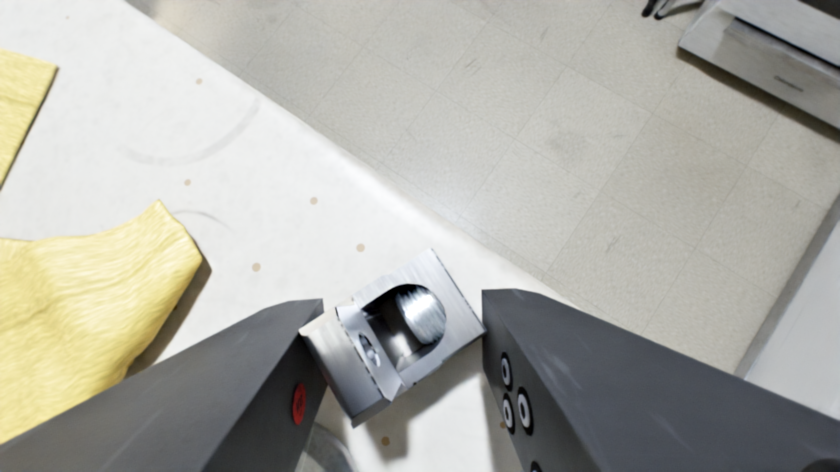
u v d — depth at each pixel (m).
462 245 0.123
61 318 0.113
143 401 0.055
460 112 1.107
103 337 0.110
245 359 0.066
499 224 1.038
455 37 1.153
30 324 0.118
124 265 0.125
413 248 0.125
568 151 1.060
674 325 0.956
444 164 1.082
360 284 0.124
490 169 1.068
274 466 0.060
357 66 1.161
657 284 0.977
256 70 1.187
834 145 1.005
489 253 0.123
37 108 0.145
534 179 1.053
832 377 0.719
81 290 0.116
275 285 0.126
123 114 0.143
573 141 1.064
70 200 0.138
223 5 1.242
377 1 1.198
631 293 0.978
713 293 0.962
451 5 1.174
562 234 1.020
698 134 1.040
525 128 1.082
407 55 1.155
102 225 0.135
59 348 0.115
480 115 1.100
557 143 1.067
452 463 0.112
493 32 1.146
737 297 0.956
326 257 0.126
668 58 1.087
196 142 0.138
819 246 0.930
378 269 0.124
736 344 0.937
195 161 0.137
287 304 0.095
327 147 0.134
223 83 0.142
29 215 0.138
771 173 1.005
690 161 1.028
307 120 1.142
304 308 0.091
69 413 0.053
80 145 0.142
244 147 0.136
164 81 0.144
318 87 1.159
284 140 0.135
